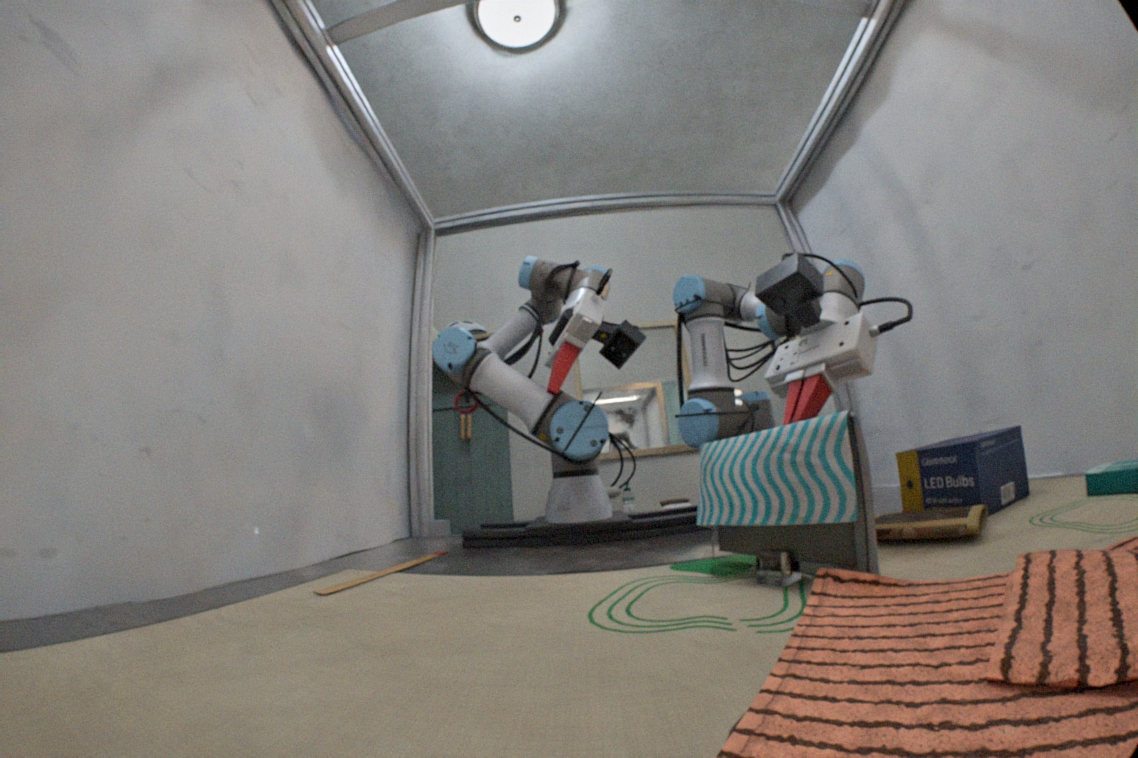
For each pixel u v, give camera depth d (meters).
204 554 0.269
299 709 0.116
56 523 0.128
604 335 0.567
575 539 0.587
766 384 1.776
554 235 2.174
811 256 0.357
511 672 0.173
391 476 0.719
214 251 0.310
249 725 0.094
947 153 0.322
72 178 0.137
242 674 0.132
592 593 0.312
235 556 0.311
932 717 0.055
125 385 0.211
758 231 2.000
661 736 0.104
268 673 0.141
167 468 0.243
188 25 0.197
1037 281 0.221
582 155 1.848
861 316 0.284
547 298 0.663
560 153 1.830
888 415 0.585
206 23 0.219
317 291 0.517
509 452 1.872
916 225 0.437
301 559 0.410
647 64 1.275
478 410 1.949
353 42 1.048
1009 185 0.227
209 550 0.278
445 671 0.173
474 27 1.085
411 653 0.194
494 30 1.049
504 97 1.452
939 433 0.443
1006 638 0.060
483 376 0.585
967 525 0.175
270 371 0.411
